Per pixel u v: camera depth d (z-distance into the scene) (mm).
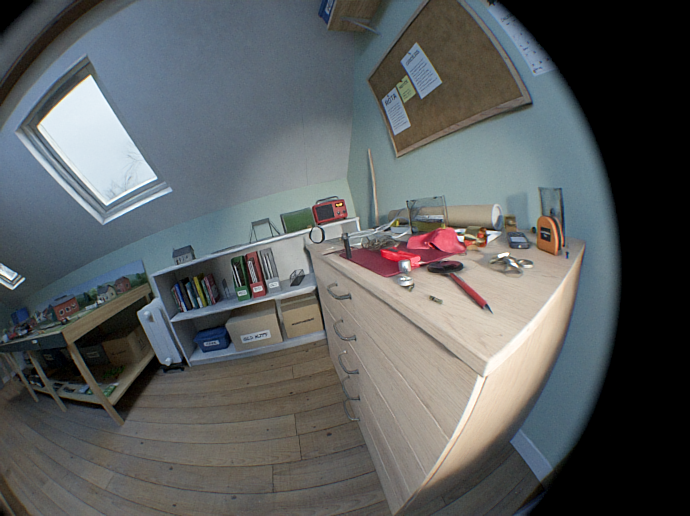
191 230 1756
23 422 739
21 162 653
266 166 1421
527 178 223
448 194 612
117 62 528
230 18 501
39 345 813
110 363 1582
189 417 1056
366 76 748
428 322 193
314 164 1466
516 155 232
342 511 382
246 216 1723
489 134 299
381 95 722
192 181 1398
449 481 206
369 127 990
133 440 861
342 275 574
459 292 209
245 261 1746
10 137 451
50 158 828
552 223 119
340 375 957
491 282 188
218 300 1751
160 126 968
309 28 582
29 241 1240
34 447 531
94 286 1876
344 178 1628
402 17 270
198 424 991
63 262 1688
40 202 1004
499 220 358
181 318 1539
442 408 172
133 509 403
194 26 502
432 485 191
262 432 873
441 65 304
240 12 477
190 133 1070
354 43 641
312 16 513
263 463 689
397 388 315
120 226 1566
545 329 107
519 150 213
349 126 1185
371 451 512
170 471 664
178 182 1372
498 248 267
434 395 194
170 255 1808
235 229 1749
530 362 119
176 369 1644
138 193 1460
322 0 379
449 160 535
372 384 467
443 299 212
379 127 896
